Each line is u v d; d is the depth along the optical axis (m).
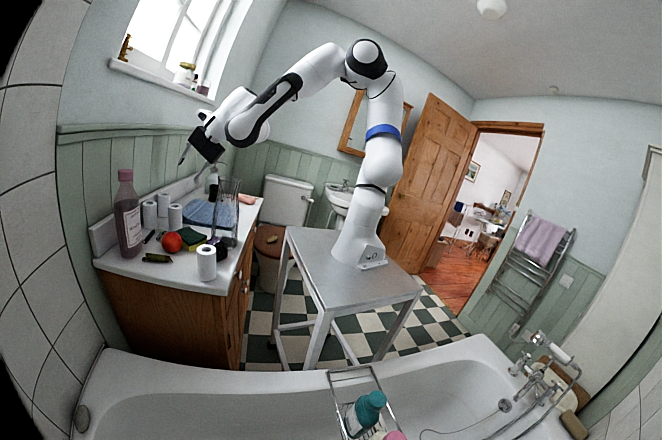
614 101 0.741
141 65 0.298
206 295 0.367
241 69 0.943
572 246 1.046
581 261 0.953
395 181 0.525
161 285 0.314
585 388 0.473
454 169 2.093
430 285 2.359
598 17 0.348
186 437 0.272
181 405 0.261
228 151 1.225
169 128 0.455
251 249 0.987
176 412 0.254
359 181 0.648
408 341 1.376
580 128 1.025
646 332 0.320
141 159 0.368
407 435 0.596
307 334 1.164
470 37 1.093
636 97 0.554
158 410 0.218
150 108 0.349
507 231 1.551
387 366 0.567
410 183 1.915
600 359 0.474
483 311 1.585
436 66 1.704
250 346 0.917
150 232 0.379
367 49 0.411
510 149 3.693
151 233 0.378
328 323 0.454
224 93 0.852
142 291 0.296
